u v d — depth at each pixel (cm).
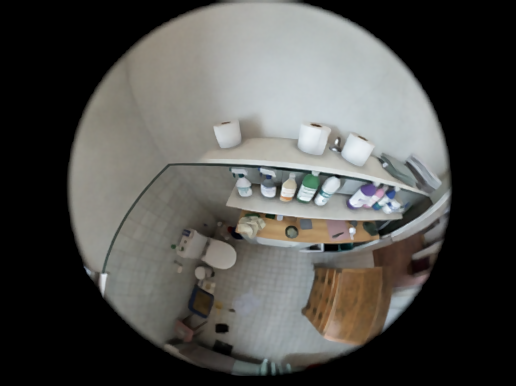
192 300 79.1
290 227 85.0
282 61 18.6
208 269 116.2
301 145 32.2
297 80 23.3
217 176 75.2
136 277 27.5
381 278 26.9
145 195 53.9
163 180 71.6
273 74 23.2
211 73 23.5
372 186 36.0
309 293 92.4
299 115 33.9
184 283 81.4
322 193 49.1
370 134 27.8
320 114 31.0
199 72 22.5
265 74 23.6
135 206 44.4
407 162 21.9
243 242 160.6
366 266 93.5
